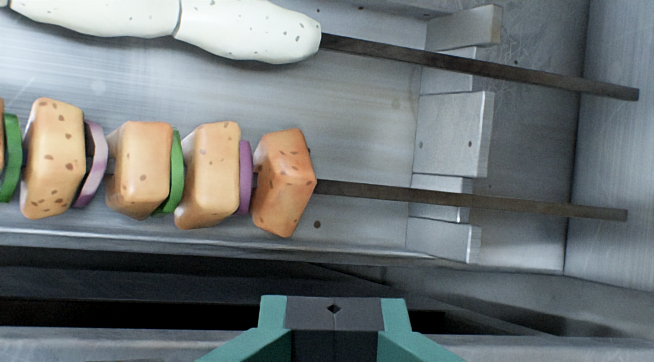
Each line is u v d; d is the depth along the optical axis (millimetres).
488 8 466
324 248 468
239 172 400
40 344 341
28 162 368
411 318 615
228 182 394
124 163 375
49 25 430
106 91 442
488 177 547
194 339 372
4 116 360
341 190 436
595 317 570
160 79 454
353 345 173
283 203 411
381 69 508
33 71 427
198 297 581
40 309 510
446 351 163
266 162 412
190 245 468
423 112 513
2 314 501
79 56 436
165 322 541
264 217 417
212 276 704
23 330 355
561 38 566
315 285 712
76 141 369
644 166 520
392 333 171
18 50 424
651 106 520
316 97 491
